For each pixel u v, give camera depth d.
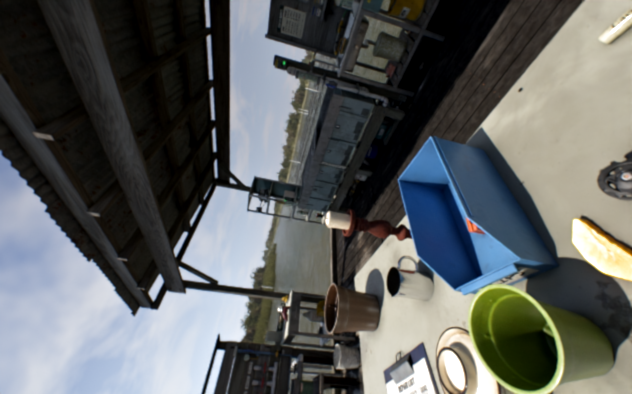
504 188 0.446
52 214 1.661
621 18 0.322
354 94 2.807
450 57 2.182
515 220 0.392
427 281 0.592
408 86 2.905
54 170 1.482
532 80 0.447
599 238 0.302
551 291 0.352
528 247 0.357
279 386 2.830
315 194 3.816
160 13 2.223
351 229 0.594
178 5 2.374
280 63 2.630
